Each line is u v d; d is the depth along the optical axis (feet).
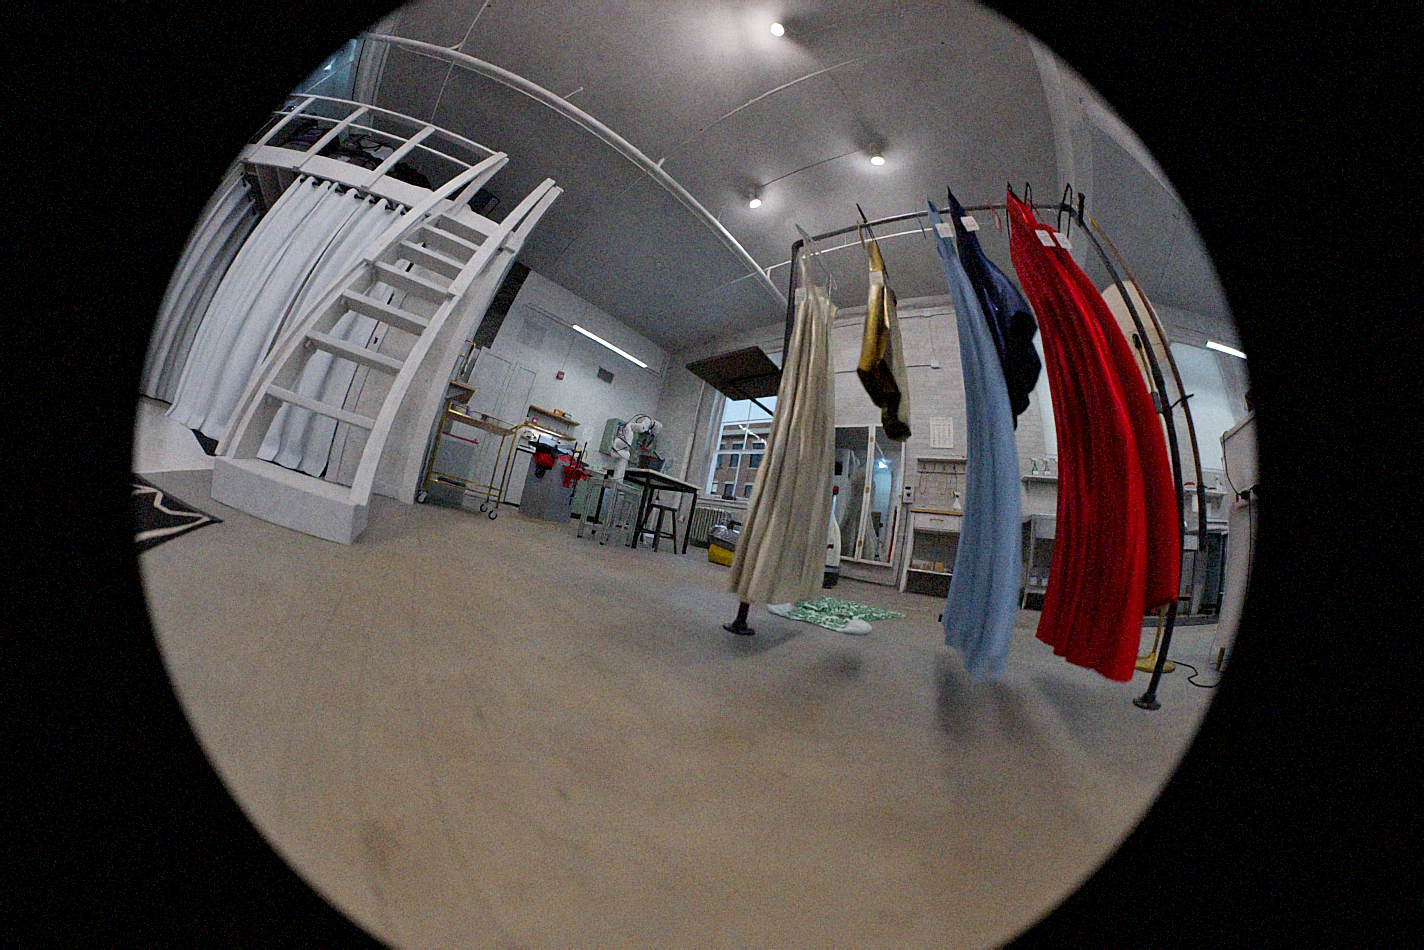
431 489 7.279
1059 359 1.514
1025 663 1.892
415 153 4.851
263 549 0.767
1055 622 1.382
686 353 22.248
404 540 2.775
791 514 2.679
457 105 3.436
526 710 1.070
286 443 2.866
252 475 0.904
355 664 0.712
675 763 0.976
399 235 2.788
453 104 3.303
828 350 3.469
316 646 0.605
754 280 14.003
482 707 0.957
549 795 0.627
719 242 11.891
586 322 18.115
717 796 0.796
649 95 4.877
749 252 12.160
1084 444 1.303
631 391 21.173
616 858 0.435
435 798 0.390
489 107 4.133
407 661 0.978
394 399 2.581
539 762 0.775
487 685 1.133
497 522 6.944
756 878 0.394
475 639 1.519
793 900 0.289
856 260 10.774
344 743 0.331
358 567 1.565
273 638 0.398
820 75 3.254
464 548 3.540
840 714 1.493
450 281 5.262
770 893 0.328
